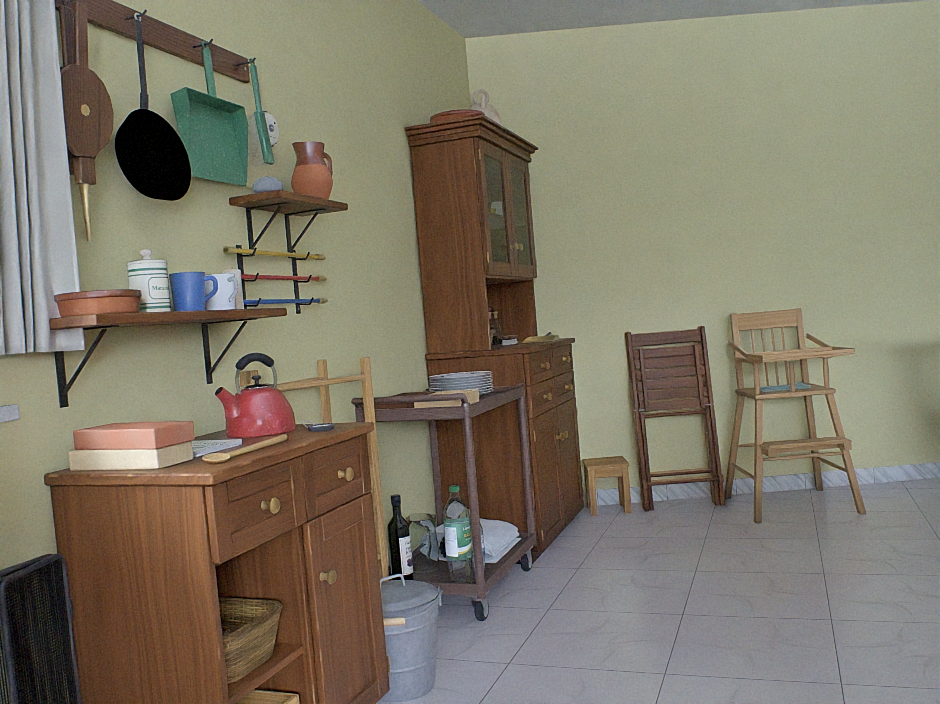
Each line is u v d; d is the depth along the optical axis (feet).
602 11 13.083
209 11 7.416
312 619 5.967
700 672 7.376
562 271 13.943
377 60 10.634
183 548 5.057
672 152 13.816
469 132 10.960
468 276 11.135
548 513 11.371
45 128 5.332
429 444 11.393
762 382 13.901
